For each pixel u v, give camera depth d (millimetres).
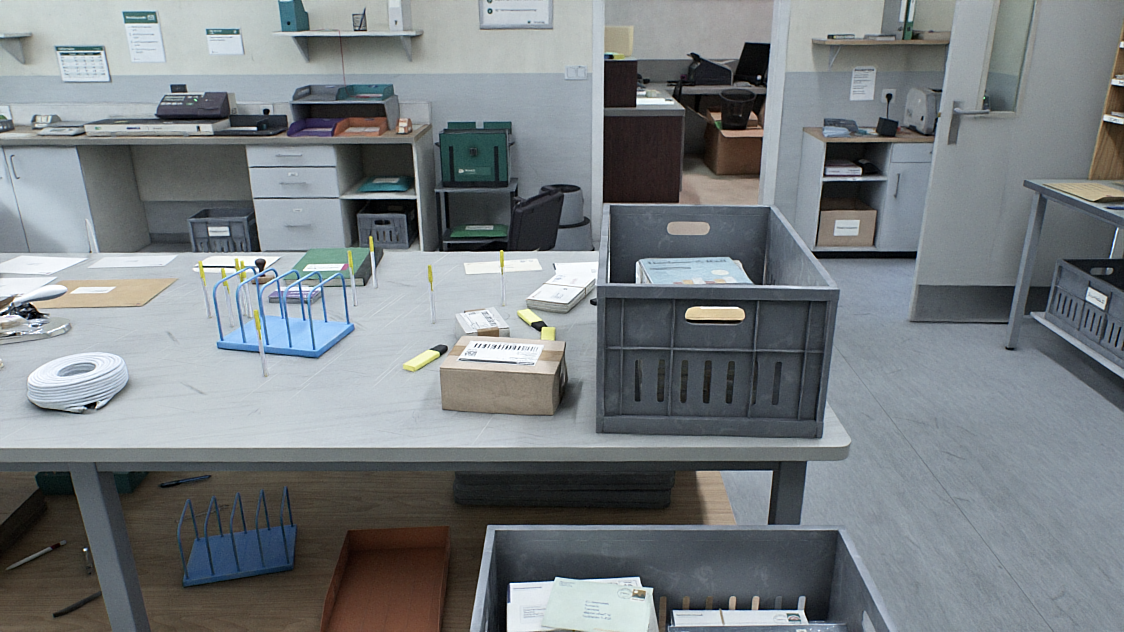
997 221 3860
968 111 3622
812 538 1349
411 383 1642
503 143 4856
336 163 4729
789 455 1406
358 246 5018
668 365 1401
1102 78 3608
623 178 6499
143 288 2198
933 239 3906
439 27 5022
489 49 5067
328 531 2121
